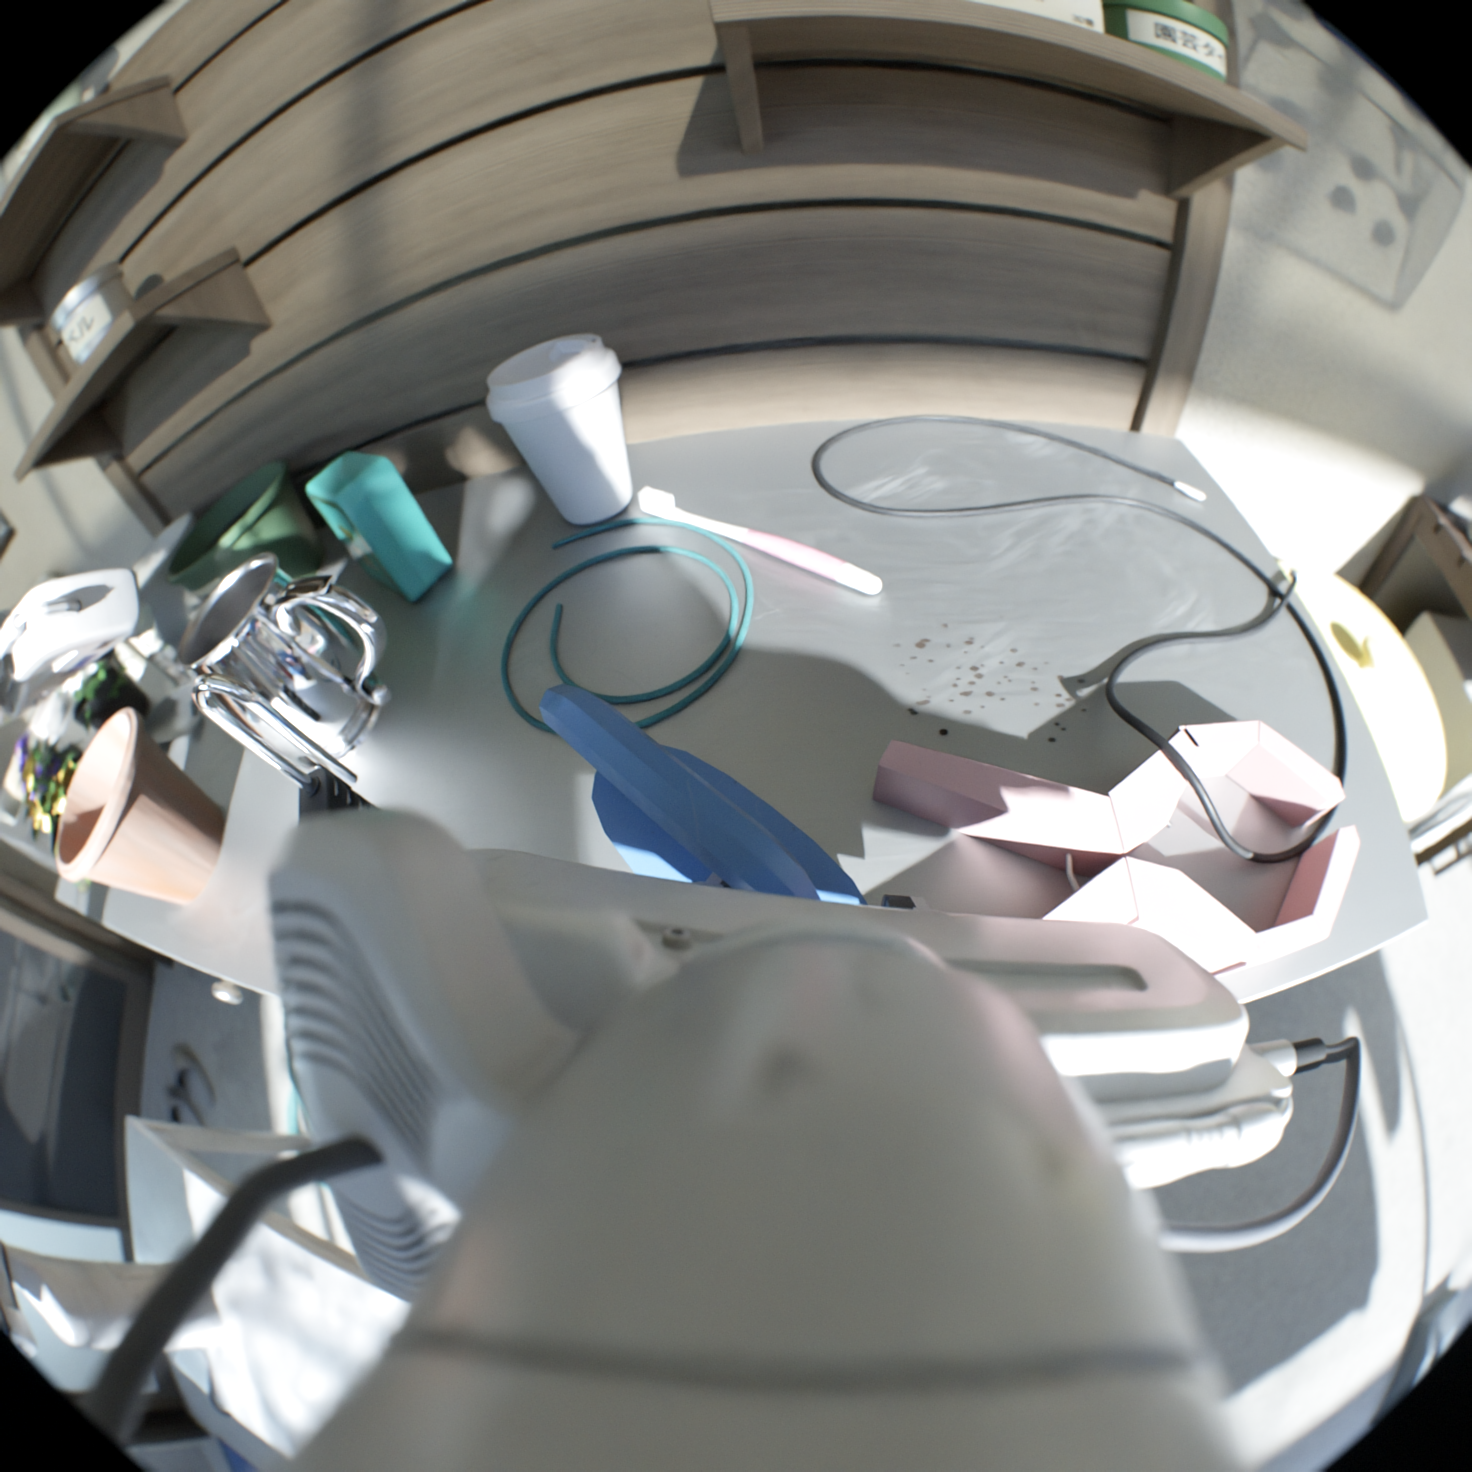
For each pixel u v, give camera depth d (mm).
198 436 373
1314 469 395
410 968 52
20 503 345
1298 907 169
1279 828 205
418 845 61
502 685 323
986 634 292
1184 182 174
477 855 140
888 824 247
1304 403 332
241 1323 174
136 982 998
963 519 343
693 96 204
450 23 115
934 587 314
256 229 214
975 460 377
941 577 318
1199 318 275
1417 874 162
